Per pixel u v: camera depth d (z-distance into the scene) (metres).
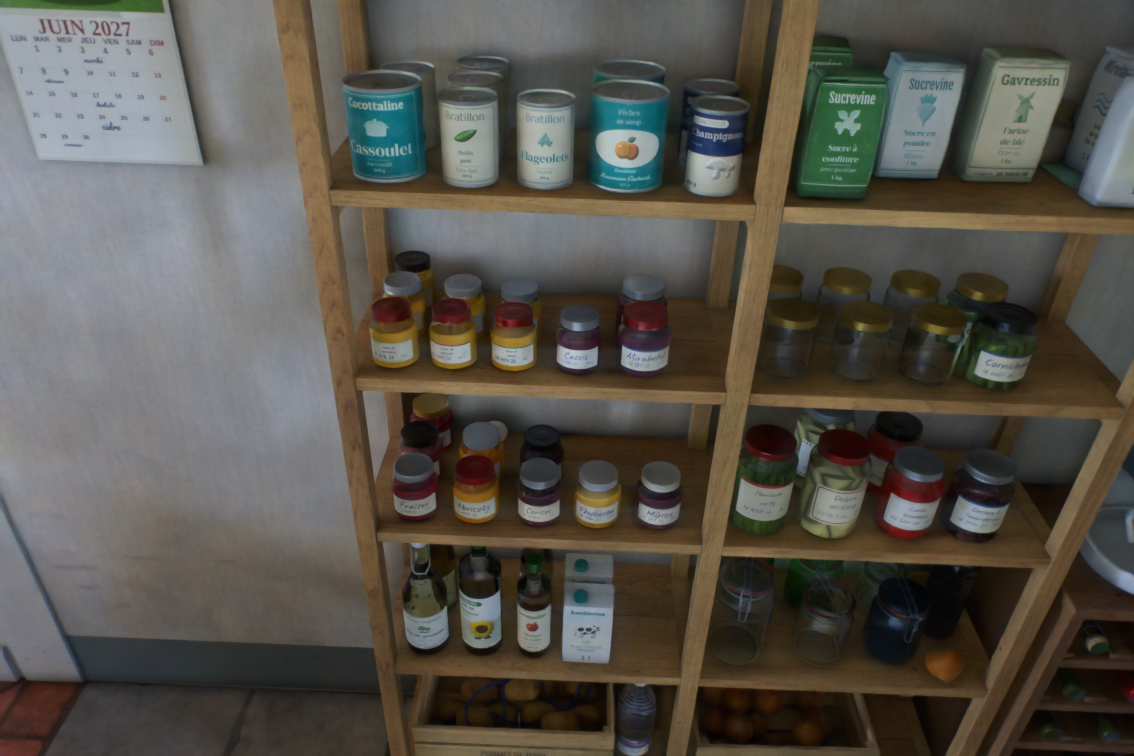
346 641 2.024
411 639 1.604
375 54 1.267
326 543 1.843
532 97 1.069
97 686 2.120
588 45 1.251
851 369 1.291
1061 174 1.189
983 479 1.360
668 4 1.217
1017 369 1.227
